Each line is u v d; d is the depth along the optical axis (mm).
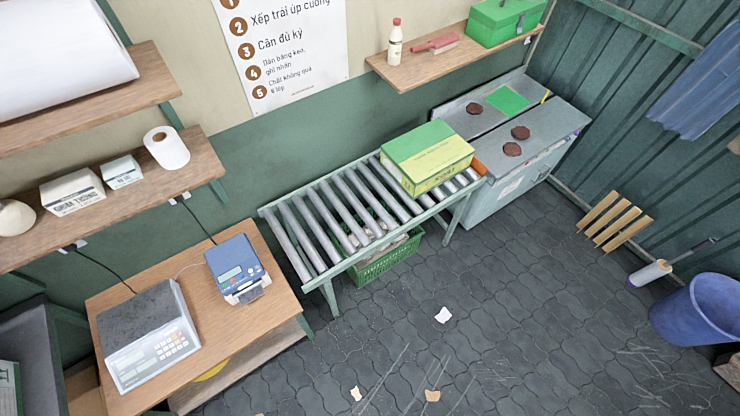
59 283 1406
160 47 1003
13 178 1028
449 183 1804
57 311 1420
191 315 1499
